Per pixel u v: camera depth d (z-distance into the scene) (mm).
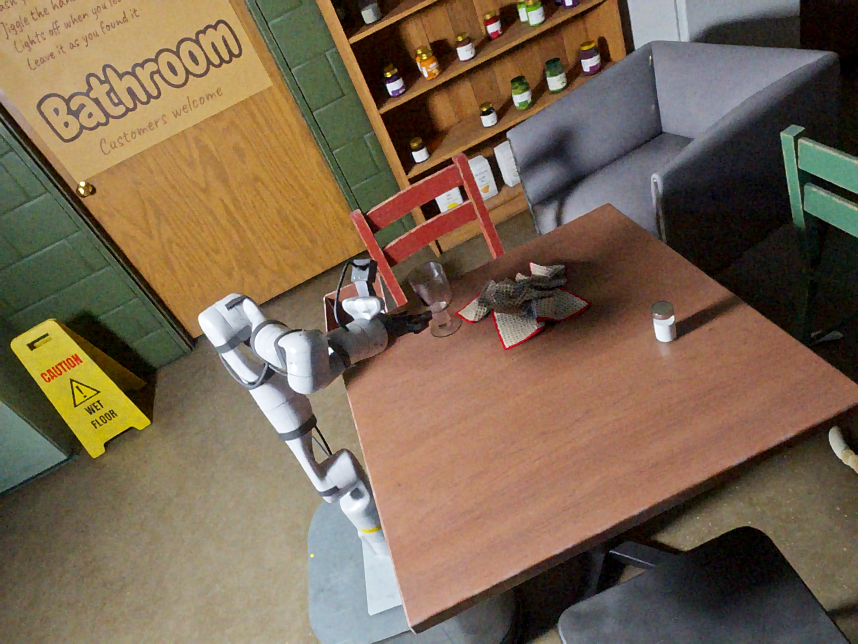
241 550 2099
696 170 1601
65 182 2708
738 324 1075
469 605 898
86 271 2857
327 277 3291
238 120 2790
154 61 2569
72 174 2696
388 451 1156
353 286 2504
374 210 1780
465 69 2598
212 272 3123
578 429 1034
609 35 2792
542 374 1158
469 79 2914
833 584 1386
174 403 2928
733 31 2496
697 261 1758
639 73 2135
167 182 2836
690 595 1059
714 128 1626
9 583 2409
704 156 1594
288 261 3216
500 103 2990
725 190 1682
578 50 3000
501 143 3131
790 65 1760
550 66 2763
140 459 2697
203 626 1926
